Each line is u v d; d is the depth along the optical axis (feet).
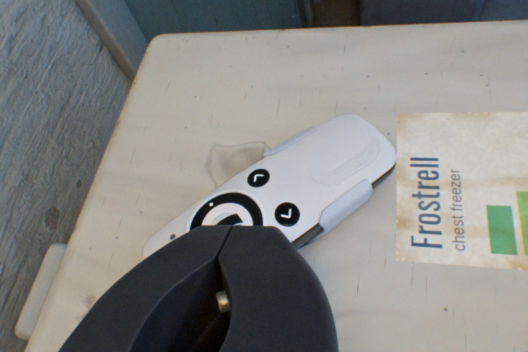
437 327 0.594
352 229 0.689
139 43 1.516
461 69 0.790
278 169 0.687
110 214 0.808
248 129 0.832
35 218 1.179
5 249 1.090
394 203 0.694
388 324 0.610
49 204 1.225
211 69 0.933
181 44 0.994
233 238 0.456
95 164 1.408
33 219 1.172
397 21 4.325
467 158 0.702
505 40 0.799
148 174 0.834
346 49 0.875
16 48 1.077
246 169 0.714
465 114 0.742
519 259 0.611
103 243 0.781
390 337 0.601
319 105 0.822
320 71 0.862
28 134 1.135
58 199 1.258
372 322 0.616
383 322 0.612
